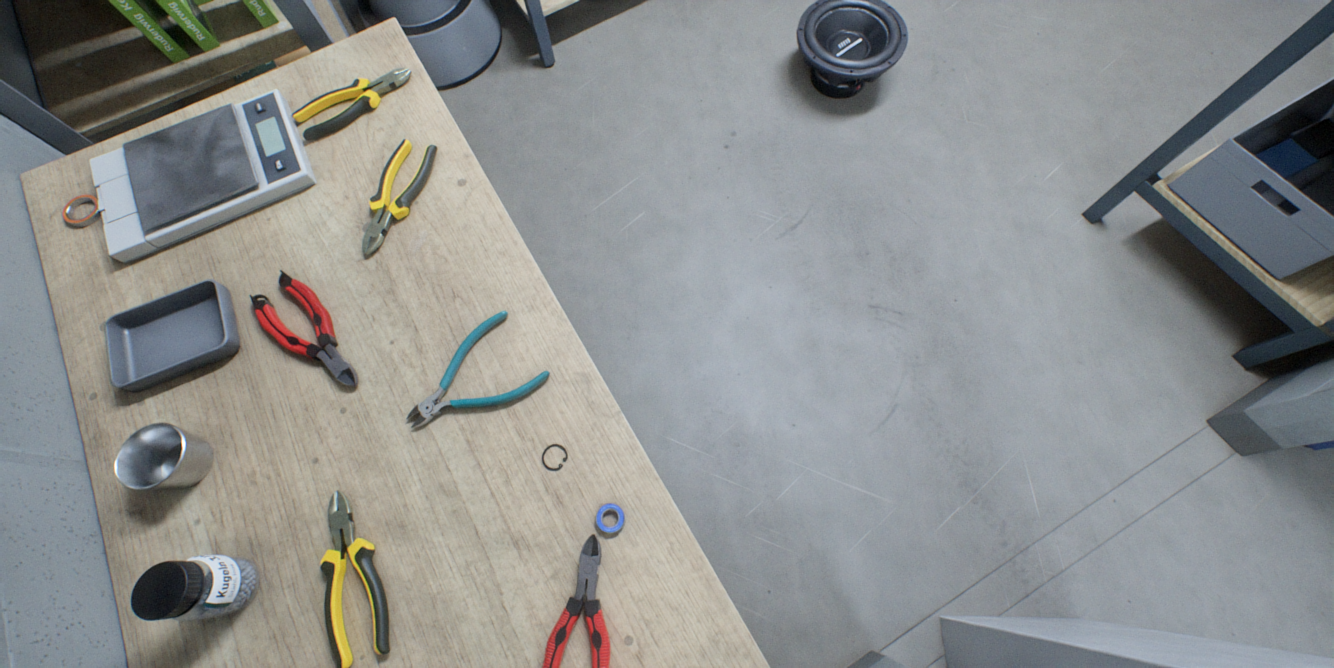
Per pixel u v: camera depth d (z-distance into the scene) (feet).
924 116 5.960
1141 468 4.656
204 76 2.878
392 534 1.874
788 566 4.518
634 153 5.960
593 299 5.400
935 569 4.462
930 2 6.503
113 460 2.004
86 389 2.102
